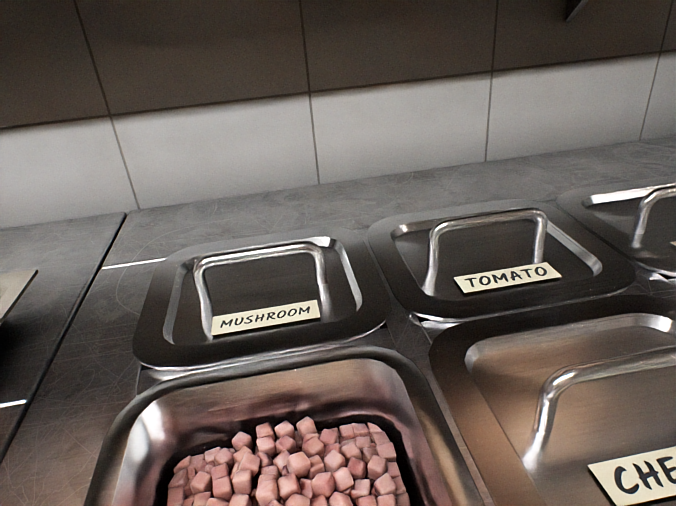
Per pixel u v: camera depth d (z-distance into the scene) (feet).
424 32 1.614
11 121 1.529
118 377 0.971
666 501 0.682
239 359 0.980
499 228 1.415
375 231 1.401
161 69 1.531
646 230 1.340
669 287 1.089
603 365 0.746
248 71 1.579
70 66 1.484
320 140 1.731
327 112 1.687
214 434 0.975
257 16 1.506
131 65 1.511
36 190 1.644
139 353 1.008
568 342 0.972
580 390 0.866
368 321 1.042
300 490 0.780
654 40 1.765
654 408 0.821
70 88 1.513
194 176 1.715
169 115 1.602
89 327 1.126
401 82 1.681
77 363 1.018
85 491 0.752
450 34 1.632
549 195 1.557
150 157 1.657
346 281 1.225
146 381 0.955
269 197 1.722
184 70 1.544
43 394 0.946
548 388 0.751
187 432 0.955
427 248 1.248
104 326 1.125
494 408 0.841
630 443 0.766
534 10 1.641
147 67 1.522
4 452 0.845
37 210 1.678
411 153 1.815
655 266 1.139
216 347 1.006
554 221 1.370
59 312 1.190
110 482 0.752
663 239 1.292
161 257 1.396
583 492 0.702
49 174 1.627
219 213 1.635
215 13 1.482
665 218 1.391
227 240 1.425
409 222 1.434
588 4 1.662
